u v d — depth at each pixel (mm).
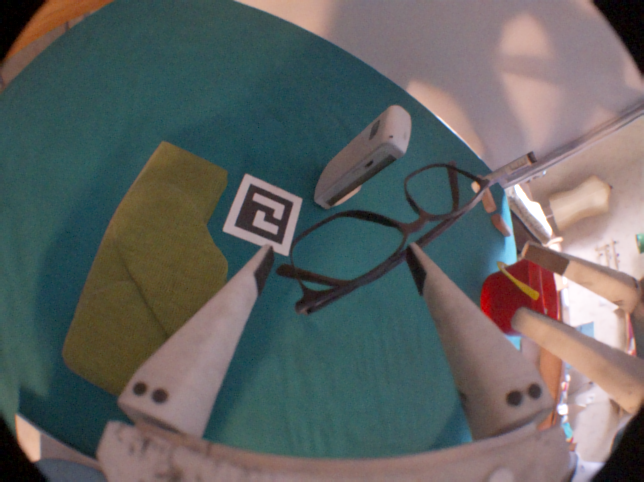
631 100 201
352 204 329
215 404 186
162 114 237
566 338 61
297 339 243
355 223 322
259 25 368
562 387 997
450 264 400
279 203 278
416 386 295
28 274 124
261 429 196
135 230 186
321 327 259
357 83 436
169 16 277
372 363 274
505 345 56
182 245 204
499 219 529
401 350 300
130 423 140
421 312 335
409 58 451
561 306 1235
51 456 66
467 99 497
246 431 189
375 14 373
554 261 103
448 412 310
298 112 335
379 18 380
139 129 220
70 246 158
